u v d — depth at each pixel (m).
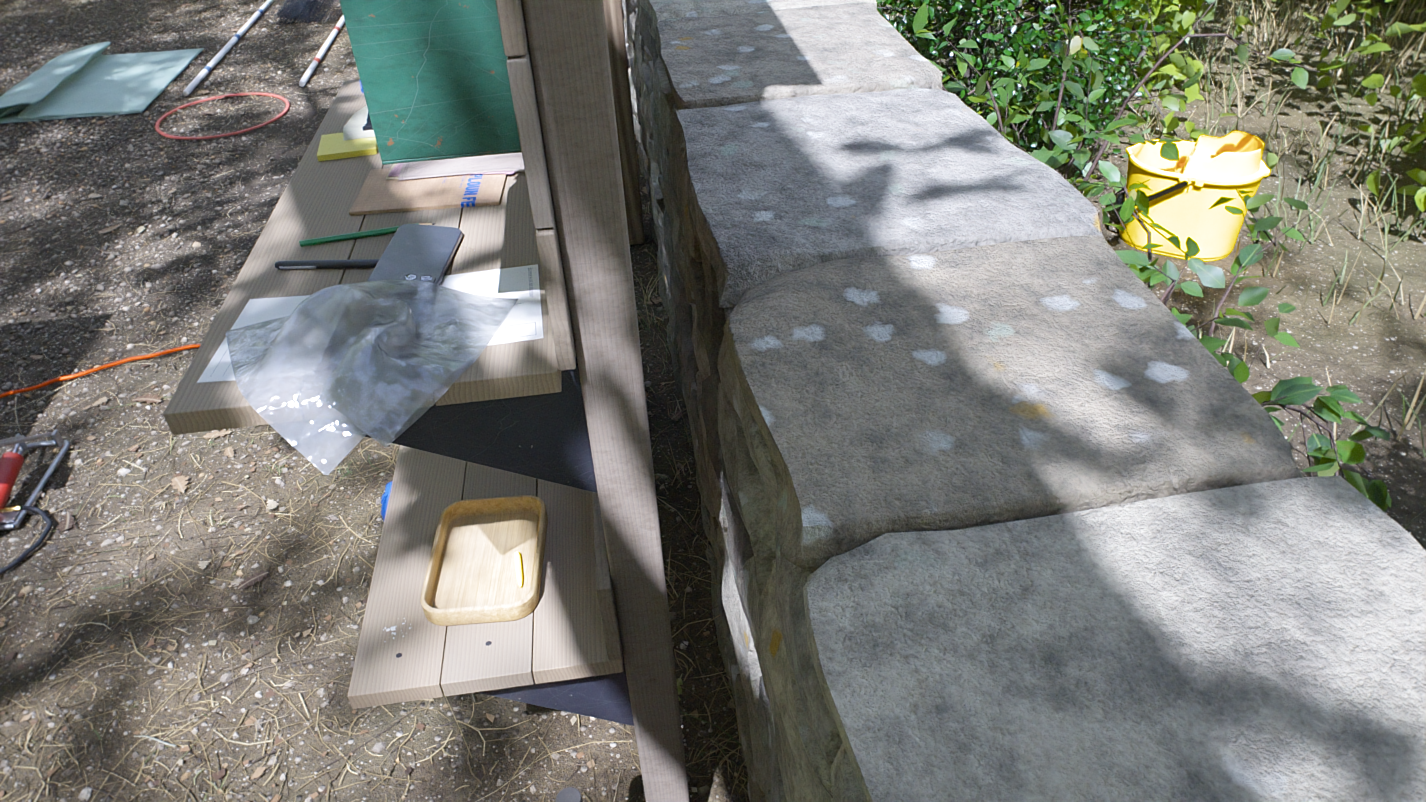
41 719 1.683
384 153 0.763
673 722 1.242
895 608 0.634
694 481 2.118
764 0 1.817
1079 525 0.699
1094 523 0.699
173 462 2.235
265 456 2.244
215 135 3.878
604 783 1.544
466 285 1.012
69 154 3.819
